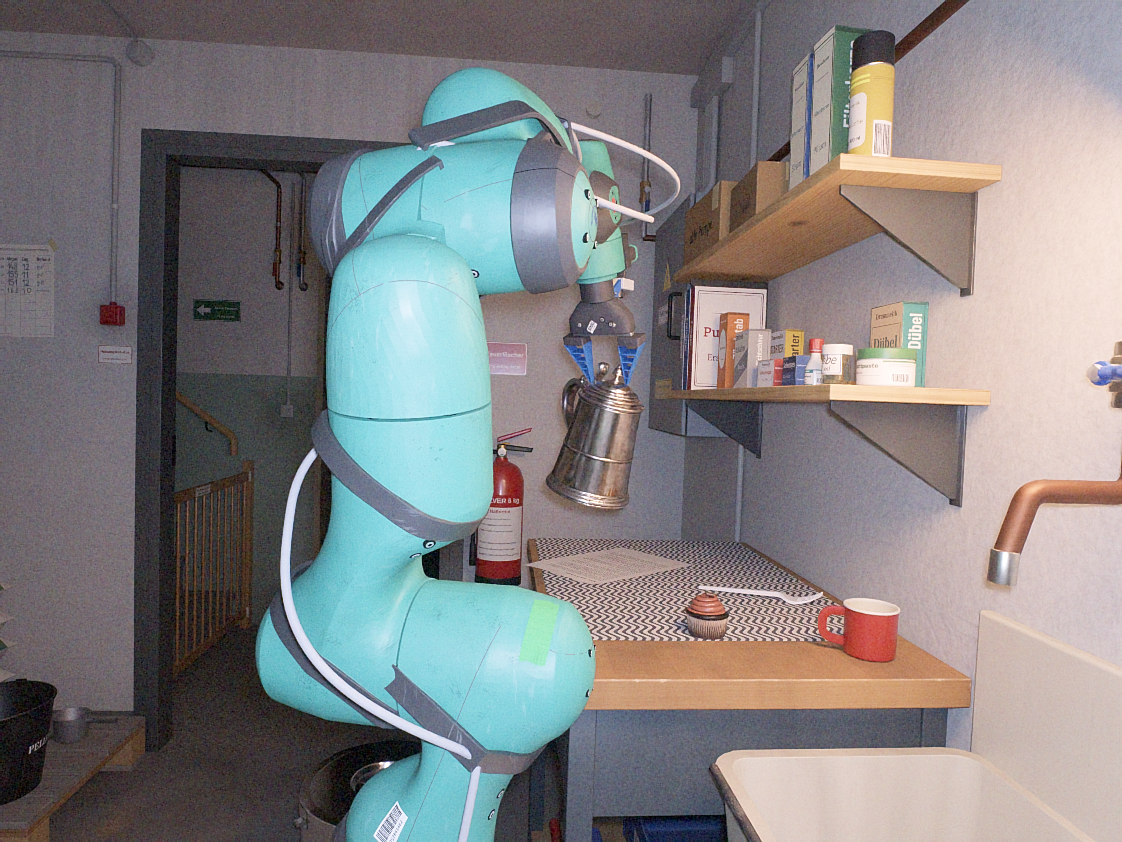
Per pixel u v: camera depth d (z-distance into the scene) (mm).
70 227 2251
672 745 909
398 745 1720
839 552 1302
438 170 480
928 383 1044
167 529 2361
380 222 482
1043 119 828
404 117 2320
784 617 1158
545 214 464
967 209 952
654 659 953
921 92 1082
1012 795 799
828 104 1068
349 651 477
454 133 500
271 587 3638
